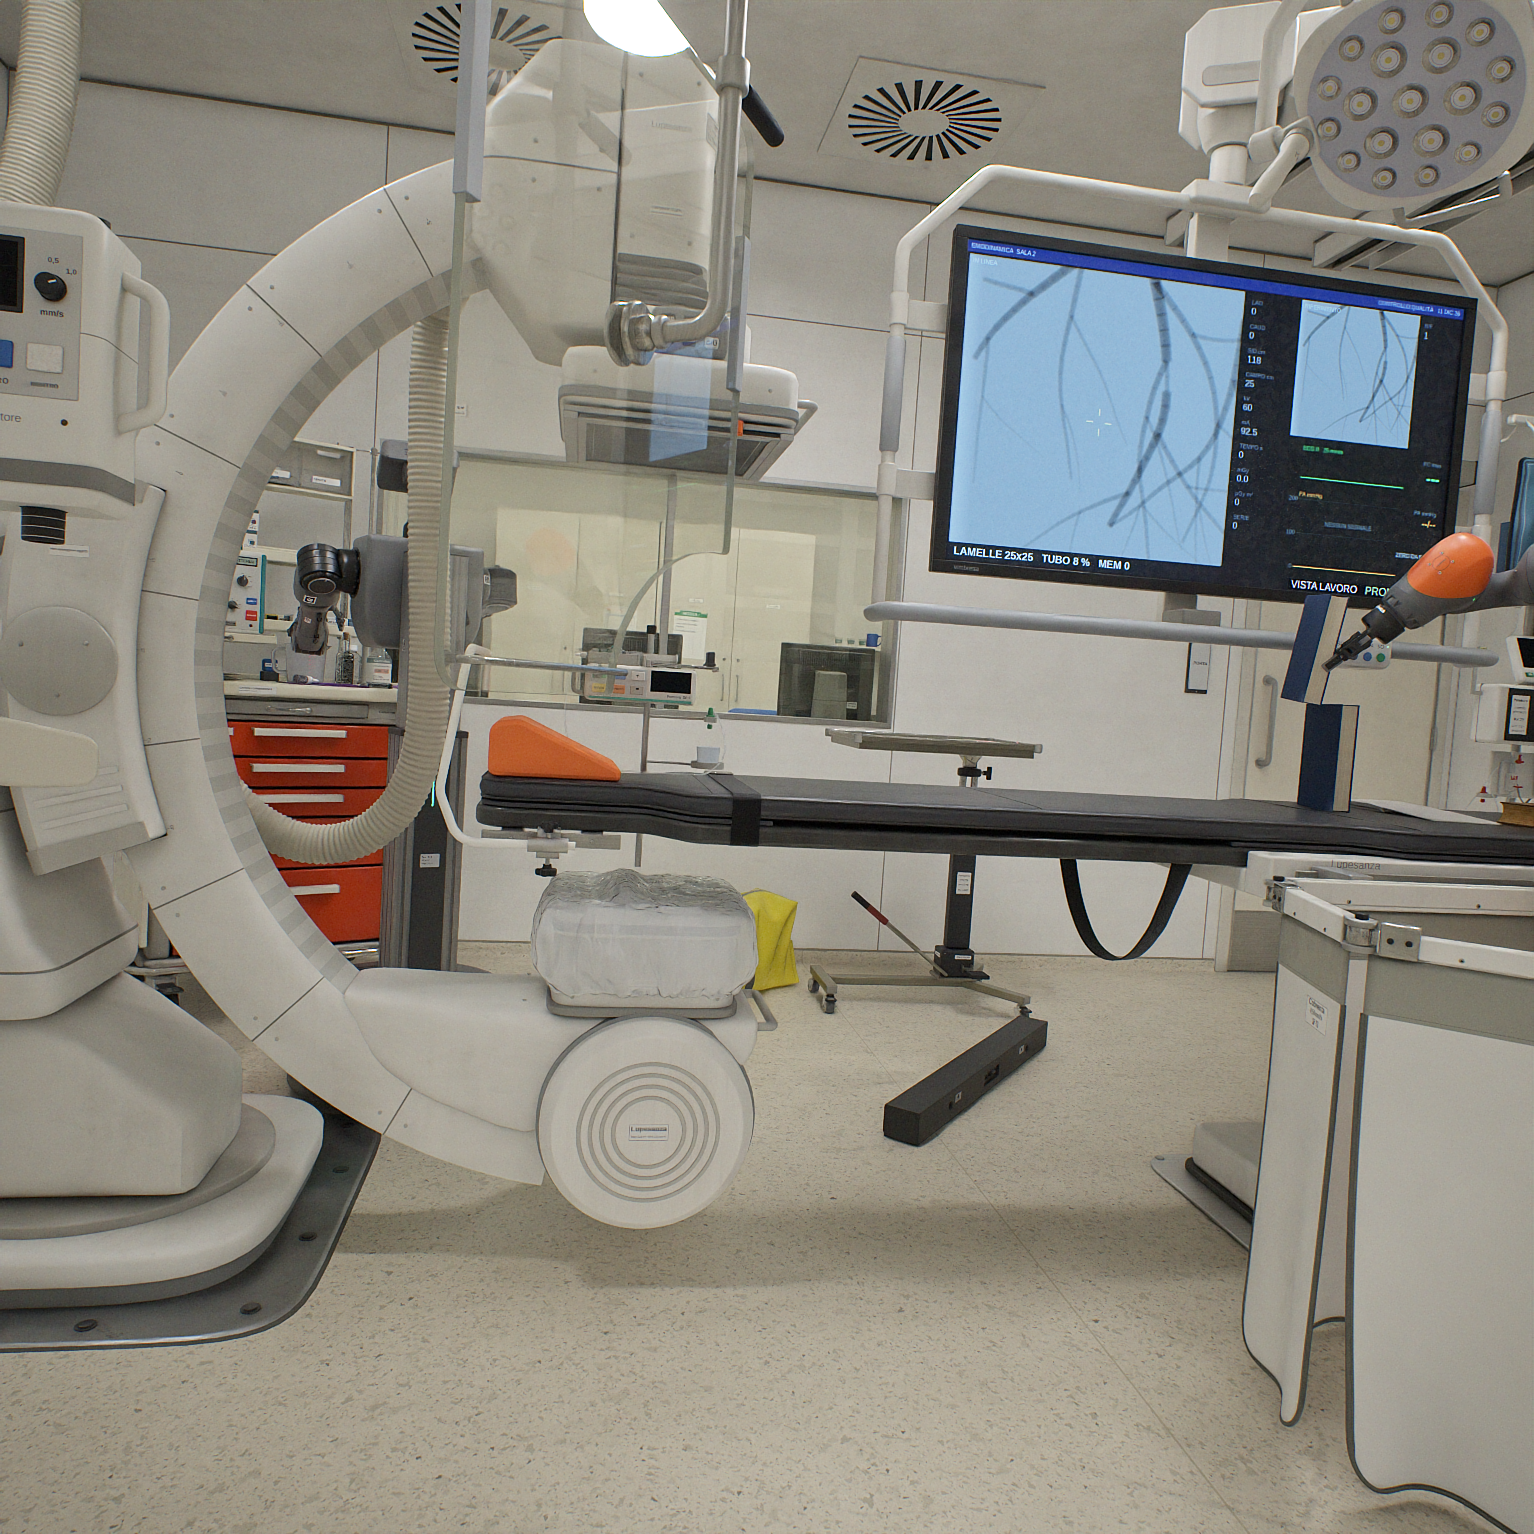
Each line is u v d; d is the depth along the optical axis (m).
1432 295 2.633
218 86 3.717
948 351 2.444
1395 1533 1.448
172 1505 1.360
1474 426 4.685
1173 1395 1.713
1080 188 2.501
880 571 2.477
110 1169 1.837
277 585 3.926
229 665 3.917
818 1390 1.668
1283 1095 1.733
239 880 1.895
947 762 4.391
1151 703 4.521
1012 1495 1.472
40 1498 1.357
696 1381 1.670
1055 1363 1.777
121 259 1.119
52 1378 1.581
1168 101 3.434
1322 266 4.347
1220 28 2.464
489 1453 1.487
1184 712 4.548
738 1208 2.239
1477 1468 1.472
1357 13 1.490
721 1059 1.933
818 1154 2.529
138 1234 1.815
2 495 1.077
